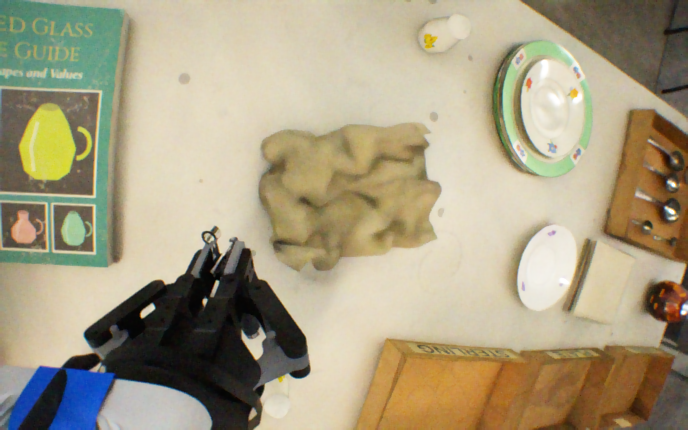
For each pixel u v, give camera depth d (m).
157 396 0.093
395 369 0.483
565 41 0.536
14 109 0.319
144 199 0.402
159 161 0.400
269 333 0.192
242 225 0.440
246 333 0.281
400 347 0.503
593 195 0.610
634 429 2.252
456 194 0.518
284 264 0.463
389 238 0.457
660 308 0.682
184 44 0.384
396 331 0.528
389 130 0.434
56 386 0.089
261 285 0.221
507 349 0.600
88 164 0.354
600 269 0.615
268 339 0.191
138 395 0.092
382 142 0.420
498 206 0.544
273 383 0.439
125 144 0.386
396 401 0.548
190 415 0.093
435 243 0.521
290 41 0.418
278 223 0.414
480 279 0.557
